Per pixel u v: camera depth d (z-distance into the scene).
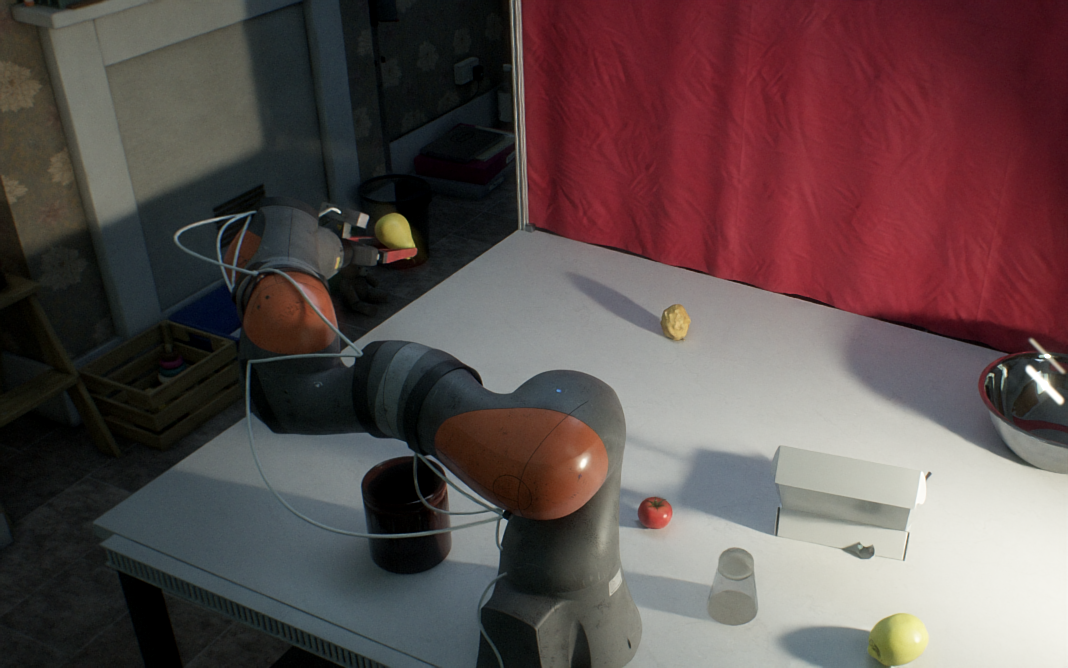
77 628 2.808
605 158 2.739
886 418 2.294
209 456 2.075
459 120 5.374
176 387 3.384
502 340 2.462
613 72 2.622
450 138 5.122
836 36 2.368
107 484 3.266
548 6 2.613
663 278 2.735
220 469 2.046
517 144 2.788
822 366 2.444
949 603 1.861
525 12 2.640
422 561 1.842
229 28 3.645
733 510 2.028
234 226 3.877
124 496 3.226
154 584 1.860
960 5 2.234
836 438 2.227
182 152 3.598
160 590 2.023
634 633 1.730
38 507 3.168
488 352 2.419
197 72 3.572
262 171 3.940
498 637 1.610
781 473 1.799
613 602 1.672
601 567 1.627
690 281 2.730
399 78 4.918
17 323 3.361
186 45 3.507
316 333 1.606
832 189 2.536
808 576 1.896
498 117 5.630
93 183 3.281
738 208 2.648
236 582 1.815
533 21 2.646
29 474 3.284
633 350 2.457
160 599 2.029
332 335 1.635
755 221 2.649
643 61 2.578
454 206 4.918
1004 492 2.114
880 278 2.580
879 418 2.292
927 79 2.325
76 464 3.333
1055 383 2.315
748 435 2.220
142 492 1.982
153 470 3.329
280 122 3.959
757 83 2.485
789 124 2.491
